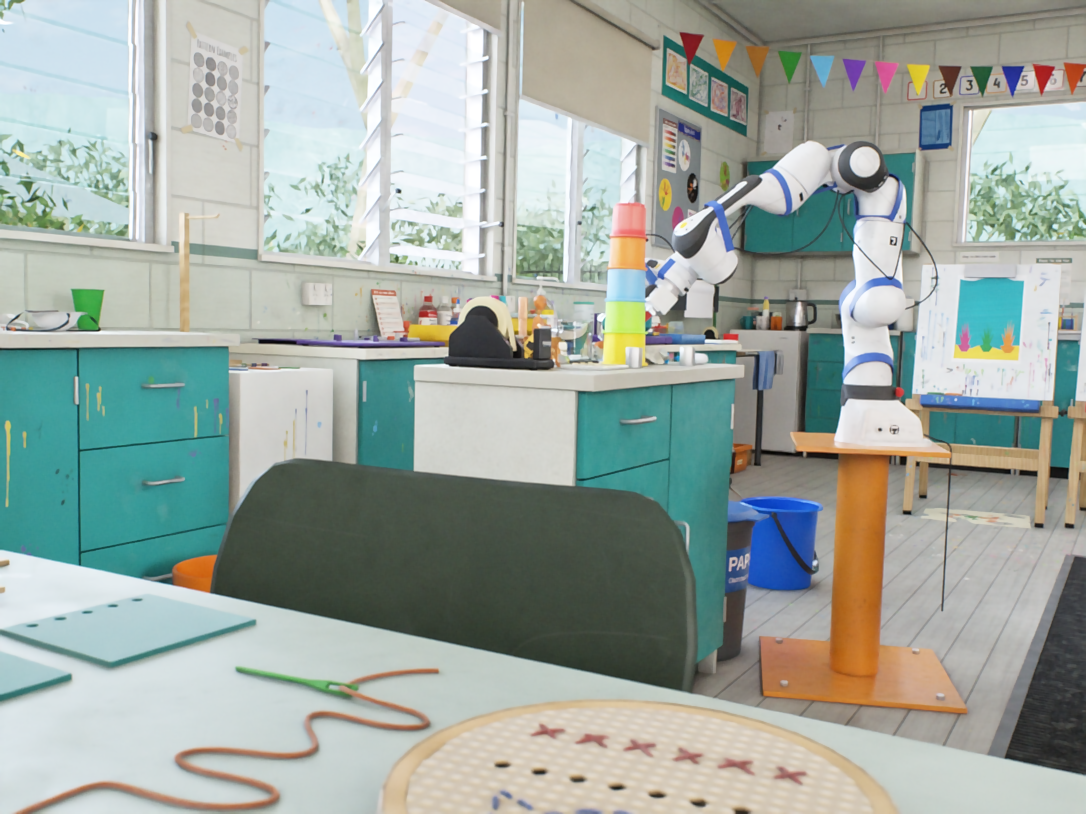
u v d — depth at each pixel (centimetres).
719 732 40.4
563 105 514.1
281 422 287.7
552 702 43.1
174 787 37.2
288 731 42.5
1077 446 473.3
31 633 53.6
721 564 253.5
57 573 67.2
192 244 324.4
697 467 235.9
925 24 704.7
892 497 543.9
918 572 374.9
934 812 36.8
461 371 198.3
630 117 579.2
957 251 705.8
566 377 187.2
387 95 408.0
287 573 67.3
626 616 56.9
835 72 738.9
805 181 247.8
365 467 67.3
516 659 52.4
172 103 314.6
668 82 624.7
